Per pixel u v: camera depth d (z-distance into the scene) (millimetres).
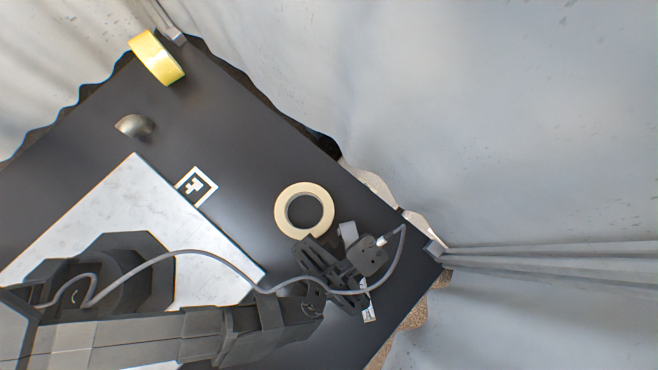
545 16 155
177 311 272
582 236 268
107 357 225
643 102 142
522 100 194
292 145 624
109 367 225
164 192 590
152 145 627
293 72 436
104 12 583
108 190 591
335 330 548
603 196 219
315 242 440
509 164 248
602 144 179
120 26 621
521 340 286
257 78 598
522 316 296
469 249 450
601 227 245
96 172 615
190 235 572
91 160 621
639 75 133
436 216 524
